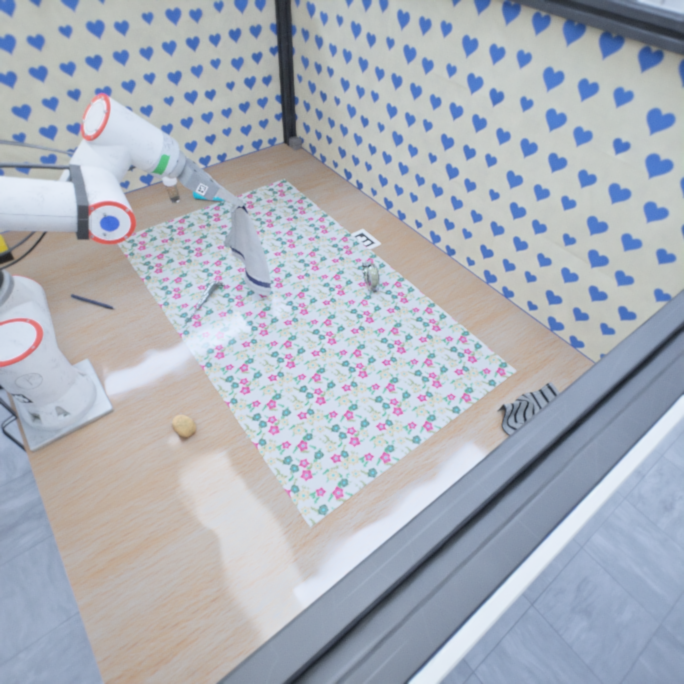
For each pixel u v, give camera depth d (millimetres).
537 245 1071
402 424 967
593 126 848
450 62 1033
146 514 833
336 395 1010
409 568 171
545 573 1553
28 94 1169
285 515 839
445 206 1257
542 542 179
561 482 194
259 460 907
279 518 835
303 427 956
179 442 928
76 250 1306
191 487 868
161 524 822
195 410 977
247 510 843
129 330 1117
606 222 912
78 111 1263
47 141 1264
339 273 1272
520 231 1092
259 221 1418
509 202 1079
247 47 1434
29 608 1441
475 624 159
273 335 1117
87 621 723
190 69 1372
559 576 1549
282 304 1187
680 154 757
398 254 1338
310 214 1450
